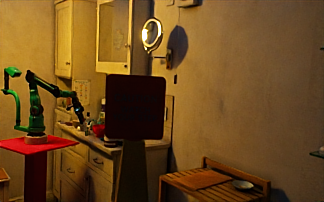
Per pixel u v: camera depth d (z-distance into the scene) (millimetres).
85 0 2738
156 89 1322
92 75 2851
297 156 1426
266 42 1545
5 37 2807
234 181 1570
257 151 1597
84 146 2307
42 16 2972
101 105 2897
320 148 1242
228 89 1744
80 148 2370
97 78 2883
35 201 2097
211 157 1860
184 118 2054
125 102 1311
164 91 1324
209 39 1858
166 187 2227
